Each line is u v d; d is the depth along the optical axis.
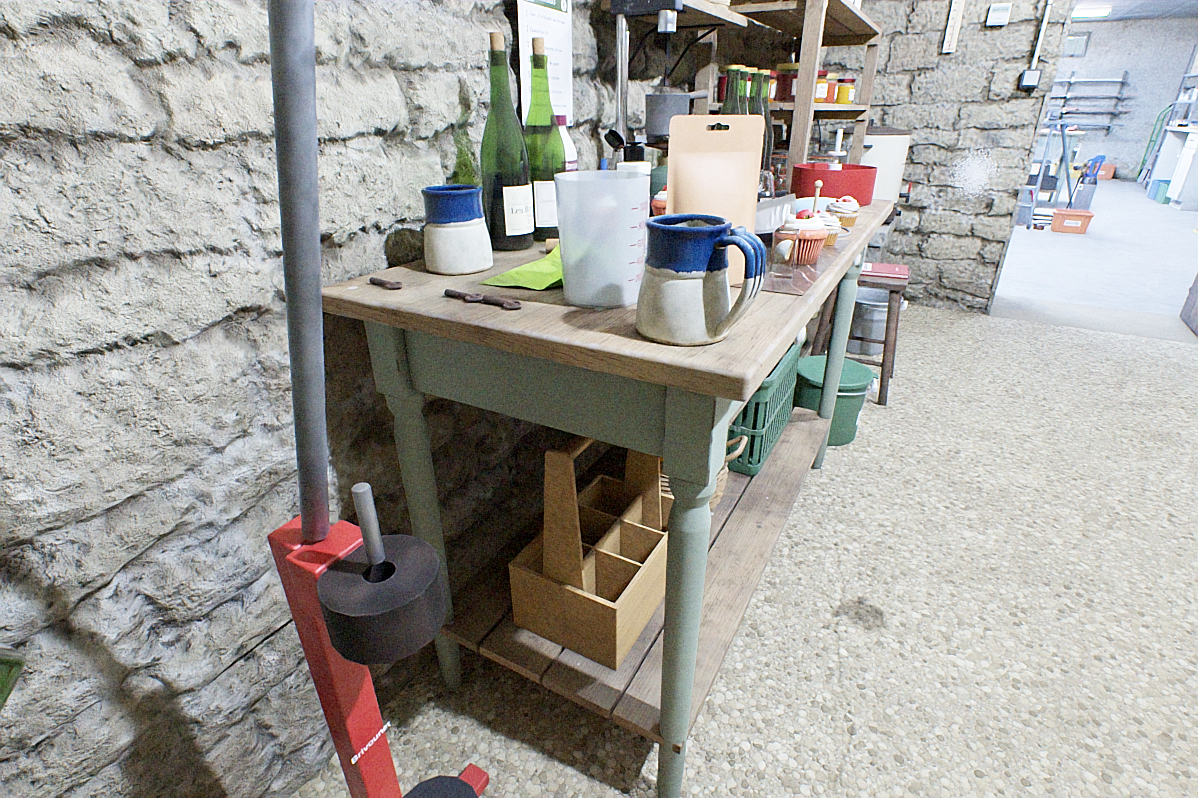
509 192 0.954
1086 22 9.210
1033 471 1.838
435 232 0.837
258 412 0.799
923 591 1.384
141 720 0.727
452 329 0.690
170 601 0.735
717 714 1.106
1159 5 7.675
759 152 0.753
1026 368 2.570
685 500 0.677
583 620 0.971
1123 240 5.097
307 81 0.318
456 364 0.797
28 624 0.603
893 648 1.238
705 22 1.452
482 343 0.676
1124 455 1.919
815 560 1.484
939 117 3.005
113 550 0.663
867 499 1.714
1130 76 9.200
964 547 1.522
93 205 0.581
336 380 0.884
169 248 0.656
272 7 0.296
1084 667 1.188
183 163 0.657
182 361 0.687
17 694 0.607
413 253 0.956
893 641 1.255
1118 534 1.561
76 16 0.542
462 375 0.800
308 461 0.457
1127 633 1.264
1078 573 1.431
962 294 3.272
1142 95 9.220
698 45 1.671
